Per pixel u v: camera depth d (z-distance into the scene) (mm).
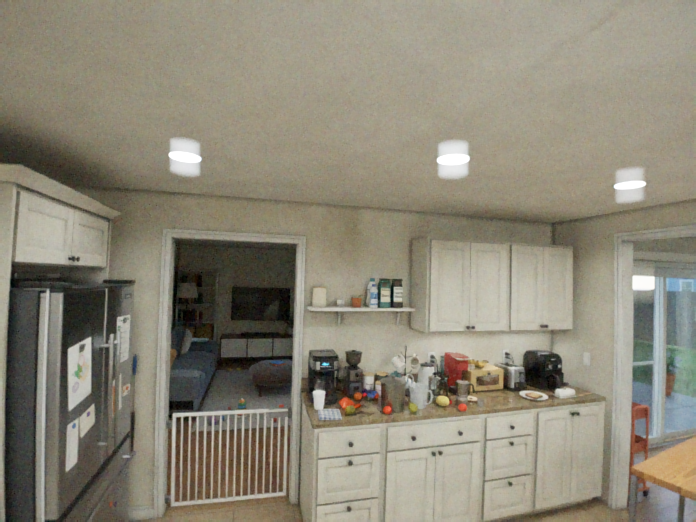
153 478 2495
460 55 912
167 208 2586
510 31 810
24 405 1351
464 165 1806
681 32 766
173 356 4534
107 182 2331
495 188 2231
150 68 1002
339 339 2879
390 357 2984
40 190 1495
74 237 1826
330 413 2299
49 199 1613
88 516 1639
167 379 2594
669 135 1320
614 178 1910
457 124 1329
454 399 2677
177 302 6940
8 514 1317
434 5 742
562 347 3285
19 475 1335
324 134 1467
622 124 1255
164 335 2544
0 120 1347
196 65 987
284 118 1325
